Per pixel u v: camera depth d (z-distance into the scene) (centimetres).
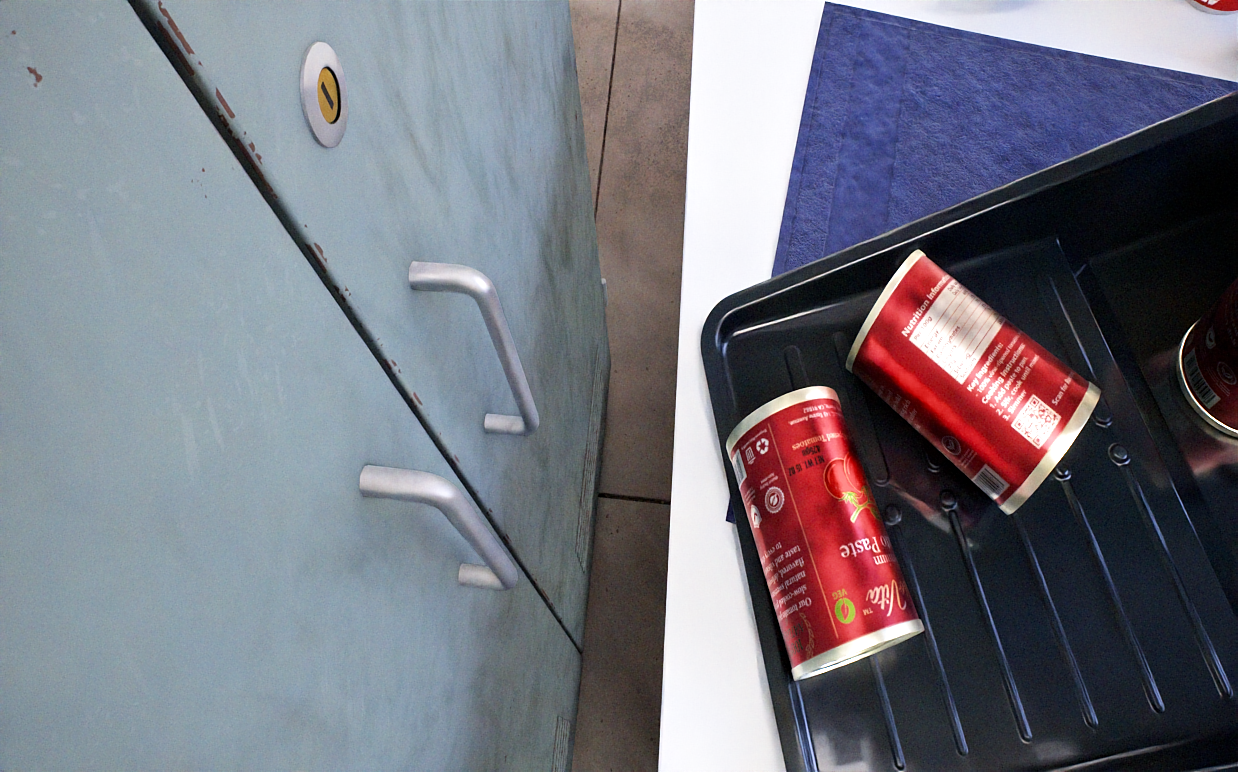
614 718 113.4
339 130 25.3
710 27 58.0
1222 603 34.5
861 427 41.4
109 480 16.1
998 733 34.5
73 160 14.7
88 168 15.1
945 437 36.1
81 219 15.0
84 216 15.0
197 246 18.6
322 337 25.3
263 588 22.4
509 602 57.5
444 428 39.1
